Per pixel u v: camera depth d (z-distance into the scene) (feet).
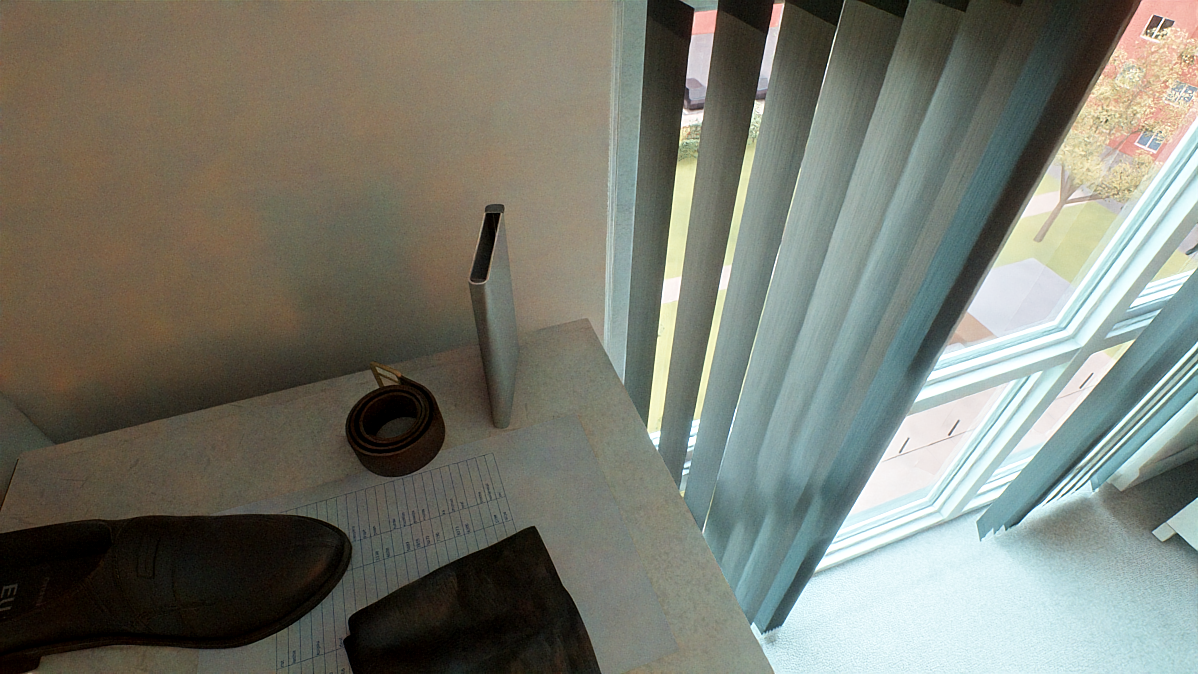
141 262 1.667
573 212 2.061
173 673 1.246
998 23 2.240
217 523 1.338
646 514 1.524
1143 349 5.365
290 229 1.756
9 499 1.531
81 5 1.260
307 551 1.316
